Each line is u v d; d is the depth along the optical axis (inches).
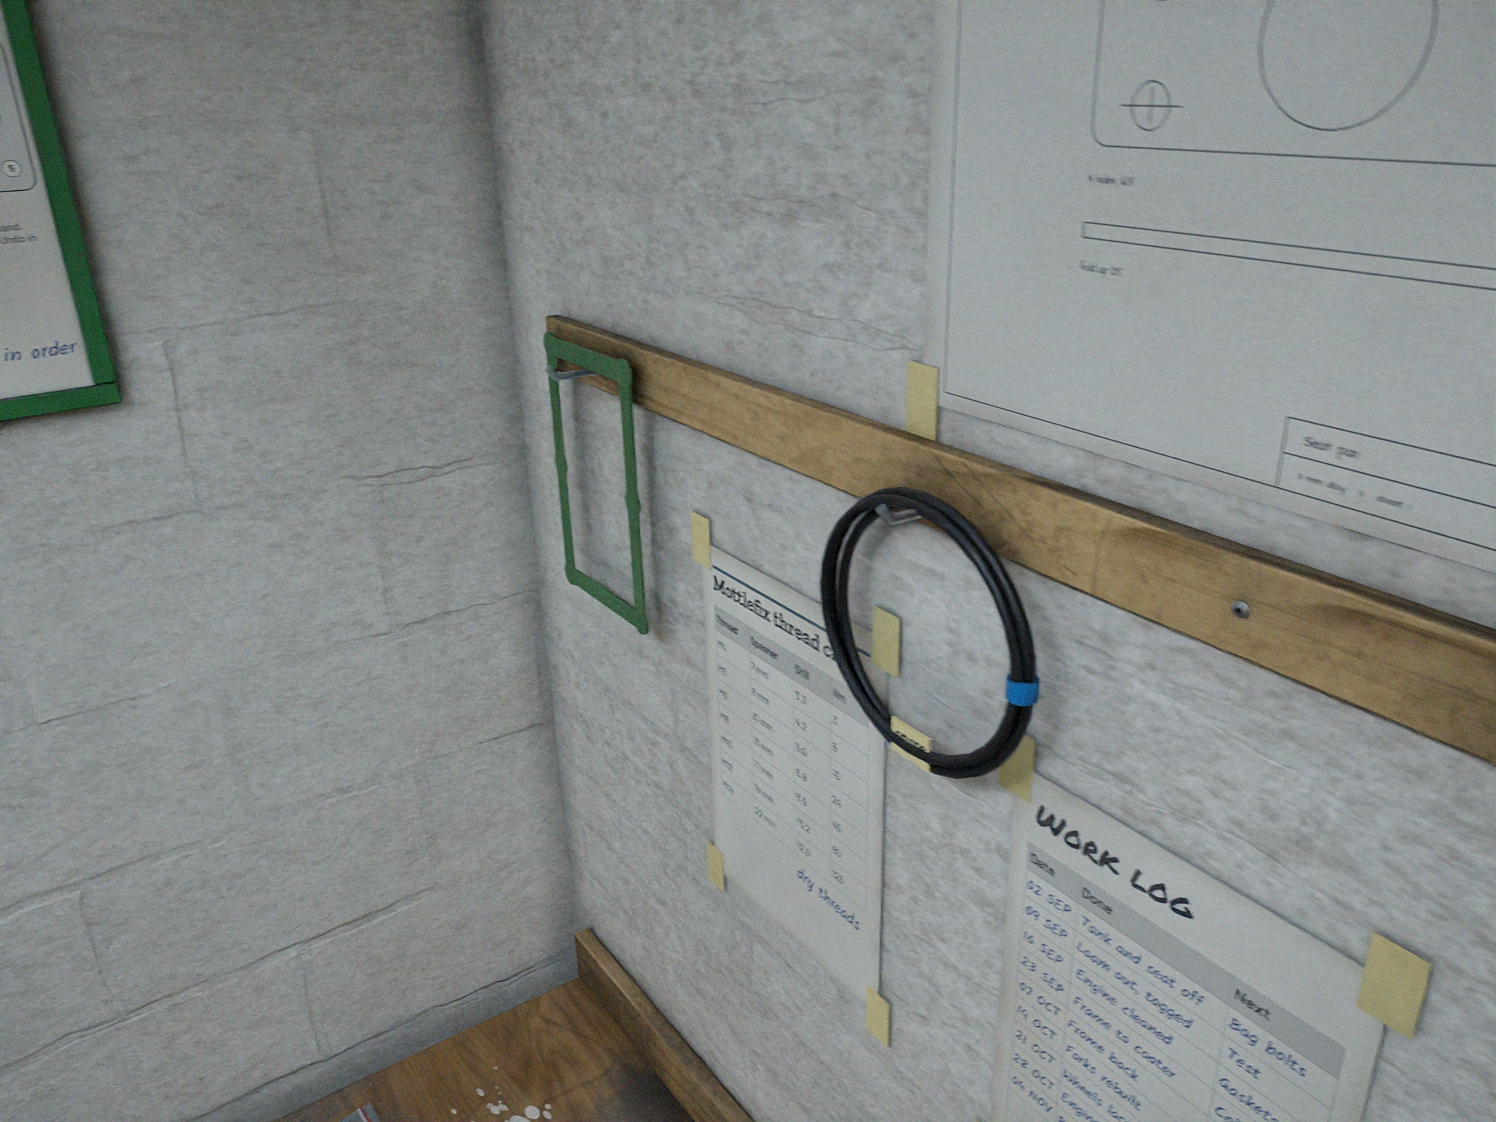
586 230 36.18
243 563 39.71
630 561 39.26
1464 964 18.24
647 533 37.73
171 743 40.21
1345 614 17.87
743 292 30.00
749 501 32.19
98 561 37.12
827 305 27.31
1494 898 17.59
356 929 46.65
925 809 28.92
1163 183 19.17
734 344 30.92
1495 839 17.36
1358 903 19.53
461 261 40.76
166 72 34.12
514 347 42.85
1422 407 16.63
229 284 36.80
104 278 34.83
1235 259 18.45
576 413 39.95
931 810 28.72
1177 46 18.39
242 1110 46.25
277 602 40.78
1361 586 17.93
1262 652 19.24
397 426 41.28
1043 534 22.64
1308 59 16.77
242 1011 44.90
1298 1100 21.44
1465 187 15.49
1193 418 19.78
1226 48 17.74
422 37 37.79
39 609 36.59
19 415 34.23
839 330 27.16
